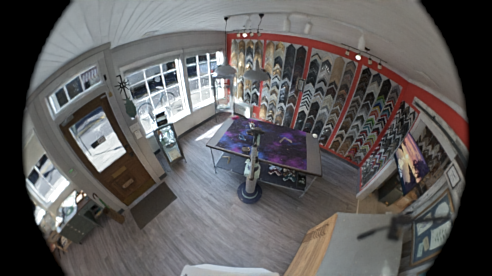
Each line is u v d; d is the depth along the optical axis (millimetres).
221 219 2040
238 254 1599
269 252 1625
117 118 1345
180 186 2457
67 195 889
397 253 335
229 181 2642
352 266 573
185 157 3054
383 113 1813
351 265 588
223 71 1573
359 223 899
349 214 1067
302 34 2103
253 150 1426
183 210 2085
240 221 2033
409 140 906
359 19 424
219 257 1539
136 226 1639
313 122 3111
